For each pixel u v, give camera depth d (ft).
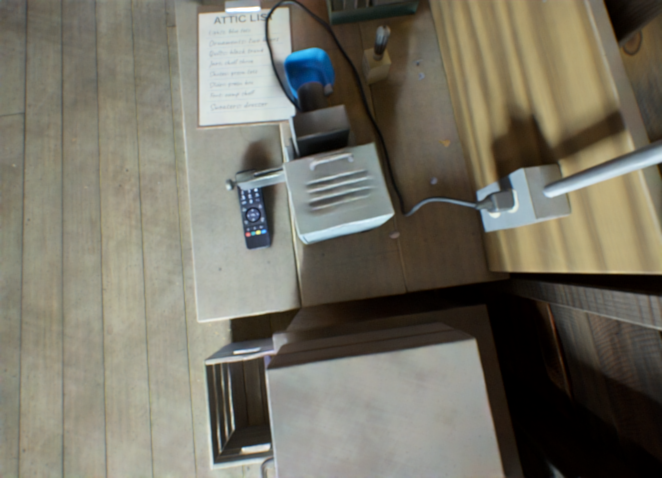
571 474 1.854
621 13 1.204
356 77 2.016
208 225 1.890
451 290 4.301
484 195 1.486
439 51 2.055
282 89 1.992
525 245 1.455
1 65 4.964
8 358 4.241
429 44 2.064
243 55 2.055
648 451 1.685
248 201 1.840
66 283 4.395
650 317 1.078
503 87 1.453
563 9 1.074
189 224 4.506
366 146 1.410
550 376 2.619
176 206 4.551
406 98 2.005
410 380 1.402
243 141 1.974
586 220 1.100
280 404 1.393
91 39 5.017
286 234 1.874
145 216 4.534
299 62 1.973
